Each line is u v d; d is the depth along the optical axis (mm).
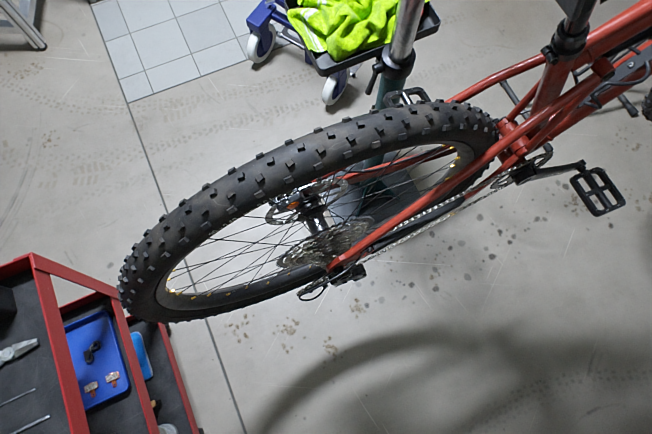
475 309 1665
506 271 1710
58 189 1814
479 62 2007
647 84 1968
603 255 1730
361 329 1641
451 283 1695
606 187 1070
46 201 1798
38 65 1999
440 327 1644
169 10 2097
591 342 1629
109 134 1893
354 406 1560
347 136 595
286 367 1600
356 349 1619
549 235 1755
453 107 679
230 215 597
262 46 1912
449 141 736
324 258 897
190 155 1863
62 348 844
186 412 1432
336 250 882
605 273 1708
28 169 1842
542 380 1589
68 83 1971
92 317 1194
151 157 1859
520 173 992
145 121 1912
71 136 1889
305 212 903
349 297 1677
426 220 935
